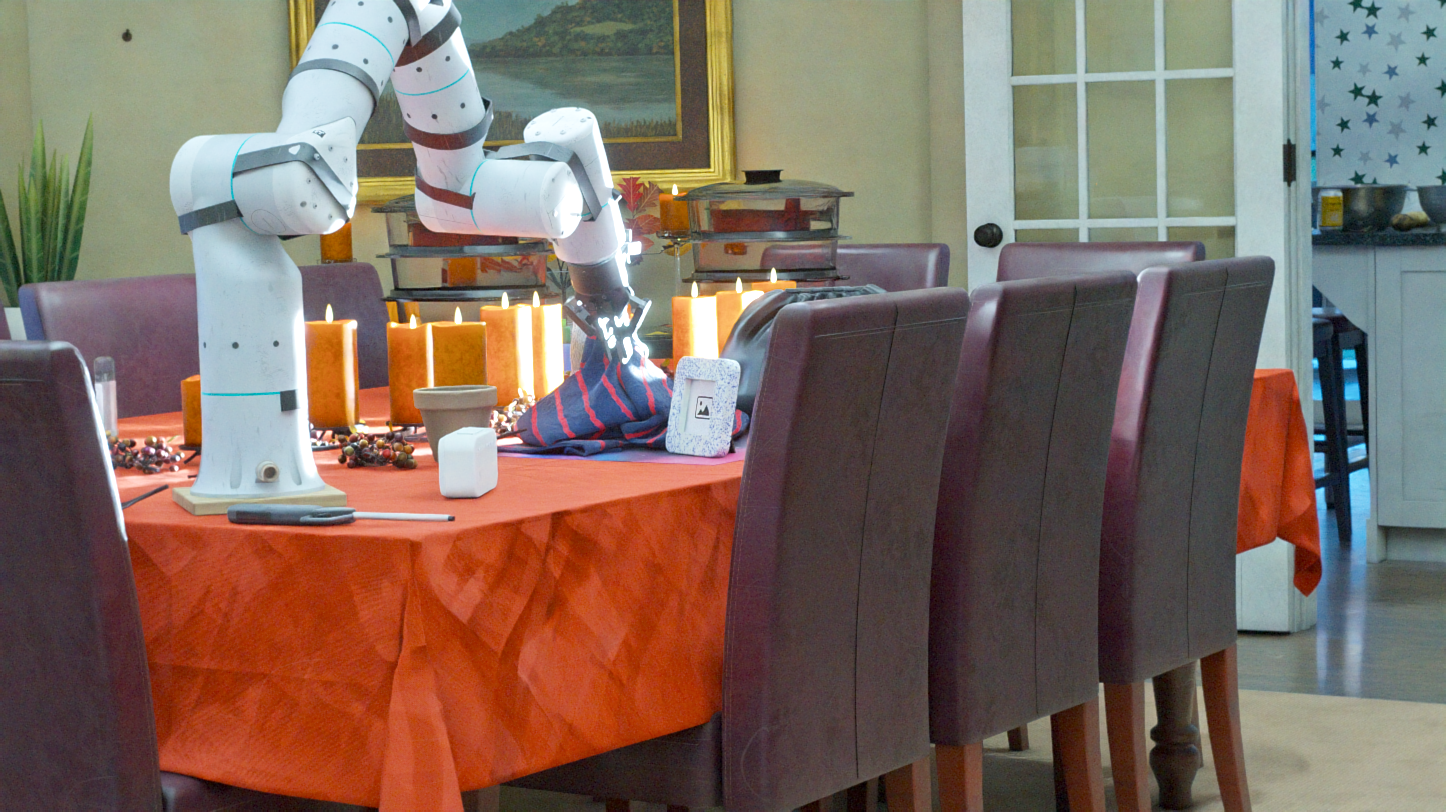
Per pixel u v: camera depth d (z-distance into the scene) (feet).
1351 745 18.369
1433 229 26.843
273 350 11.203
